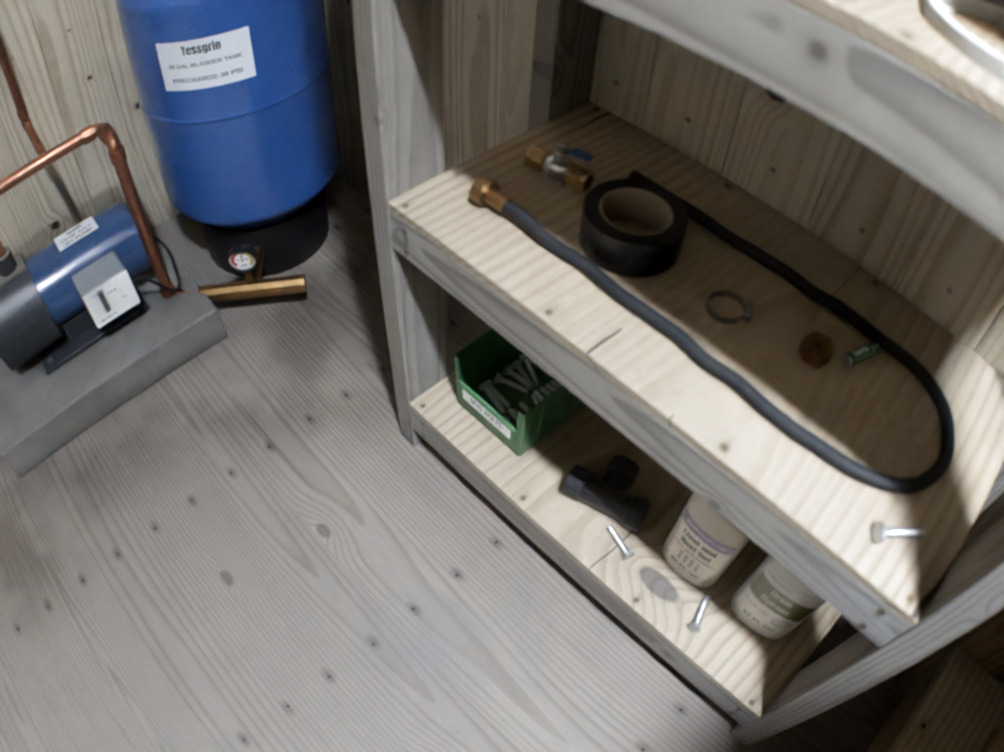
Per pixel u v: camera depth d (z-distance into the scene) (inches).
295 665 40.29
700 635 37.22
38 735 34.68
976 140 11.99
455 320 57.74
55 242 45.94
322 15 46.25
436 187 33.63
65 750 34.44
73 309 47.30
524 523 42.86
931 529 23.35
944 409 26.13
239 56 41.66
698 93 33.53
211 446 49.48
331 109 52.64
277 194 51.86
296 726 37.89
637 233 29.38
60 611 40.42
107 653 39.16
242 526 45.83
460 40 44.23
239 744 36.74
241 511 46.51
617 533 40.99
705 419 26.10
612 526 40.96
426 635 42.13
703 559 36.45
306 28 44.36
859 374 27.76
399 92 28.96
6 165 46.87
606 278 29.45
